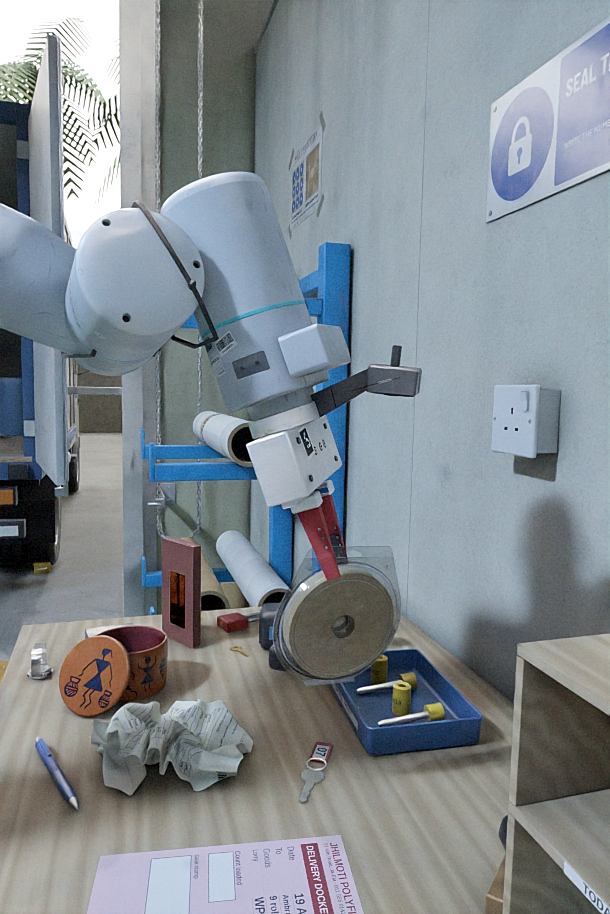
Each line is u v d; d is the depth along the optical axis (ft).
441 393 3.394
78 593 11.978
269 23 6.987
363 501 4.475
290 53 6.182
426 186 3.534
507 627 2.841
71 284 1.689
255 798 2.071
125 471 7.511
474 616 3.102
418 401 3.652
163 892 1.674
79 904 1.634
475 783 2.174
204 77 7.534
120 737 2.261
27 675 2.881
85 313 1.673
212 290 1.750
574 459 2.417
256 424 1.846
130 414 7.462
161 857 1.798
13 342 19.300
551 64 2.506
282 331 1.758
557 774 1.460
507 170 2.791
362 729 2.361
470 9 3.085
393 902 1.661
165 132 7.472
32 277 1.849
